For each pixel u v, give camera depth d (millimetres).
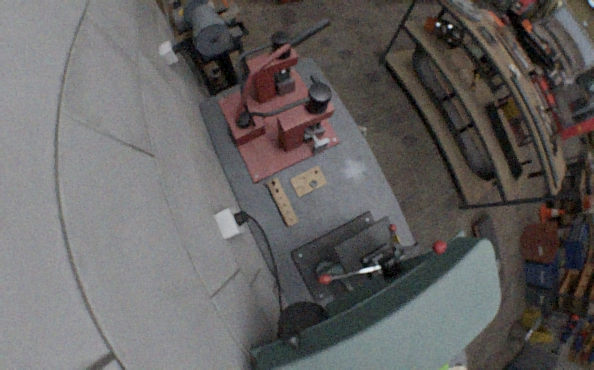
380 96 1747
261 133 812
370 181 833
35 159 78
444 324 195
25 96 63
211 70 1472
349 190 828
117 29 250
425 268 250
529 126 647
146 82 361
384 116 1720
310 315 357
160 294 181
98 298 103
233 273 427
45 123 91
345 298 354
